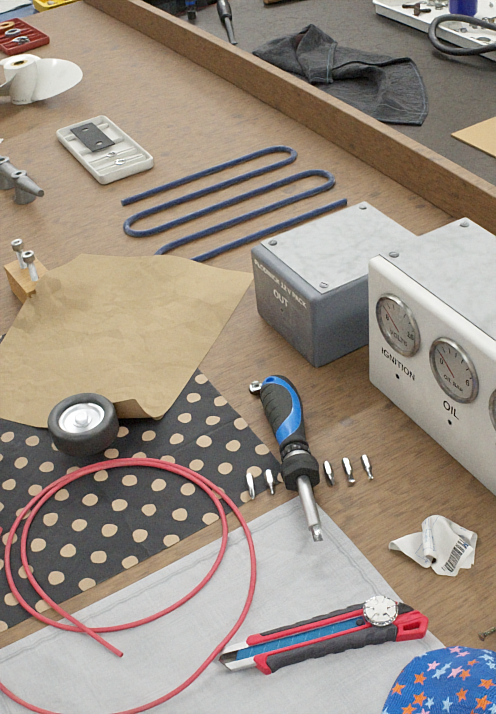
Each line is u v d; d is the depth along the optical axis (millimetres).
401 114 1435
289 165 1130
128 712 563
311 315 777
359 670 579
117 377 834
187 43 1438
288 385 763
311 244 828
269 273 819
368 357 828
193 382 820
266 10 1933
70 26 1679
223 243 999
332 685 572
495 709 496
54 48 1583
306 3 1953
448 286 671
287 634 594
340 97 1508
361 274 785
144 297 930
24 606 636
